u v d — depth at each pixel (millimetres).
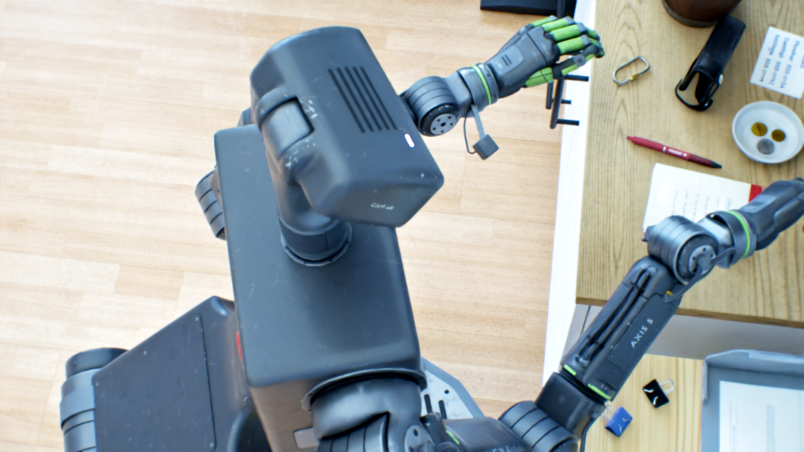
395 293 1152
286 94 1003
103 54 2683
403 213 1022
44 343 2375
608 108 1732
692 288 1604
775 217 1435
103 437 1586
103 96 2633
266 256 1171
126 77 2654
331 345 1129
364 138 989
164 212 2503
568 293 1817
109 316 2399
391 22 2712
